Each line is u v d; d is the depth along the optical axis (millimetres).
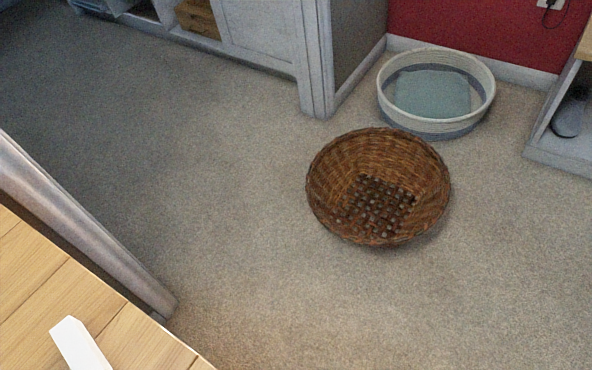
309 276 1258
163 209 1482
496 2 1489
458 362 1063
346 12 1445
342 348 1117
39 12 2550
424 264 1239
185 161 1617
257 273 1284
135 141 1722
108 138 1753
